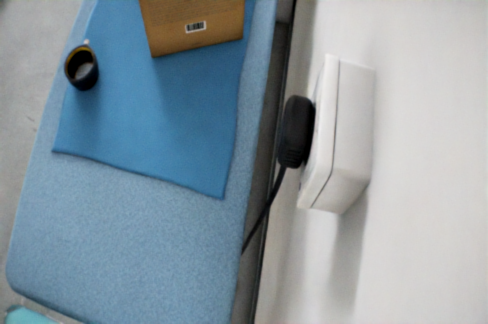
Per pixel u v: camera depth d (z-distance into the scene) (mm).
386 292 196
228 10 591
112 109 613
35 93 1585
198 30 613
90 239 550
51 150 586
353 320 244
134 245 553
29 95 1580
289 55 1592
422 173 176
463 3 146
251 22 677
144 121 610
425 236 161
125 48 649
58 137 593
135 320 520
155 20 568
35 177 573
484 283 107
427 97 181
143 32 660
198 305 533
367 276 233
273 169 1440
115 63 639
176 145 600
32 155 584
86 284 530
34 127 1536
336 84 278
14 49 1652
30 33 1681
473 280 115
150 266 545
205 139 606
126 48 649
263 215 493
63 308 516
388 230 211
